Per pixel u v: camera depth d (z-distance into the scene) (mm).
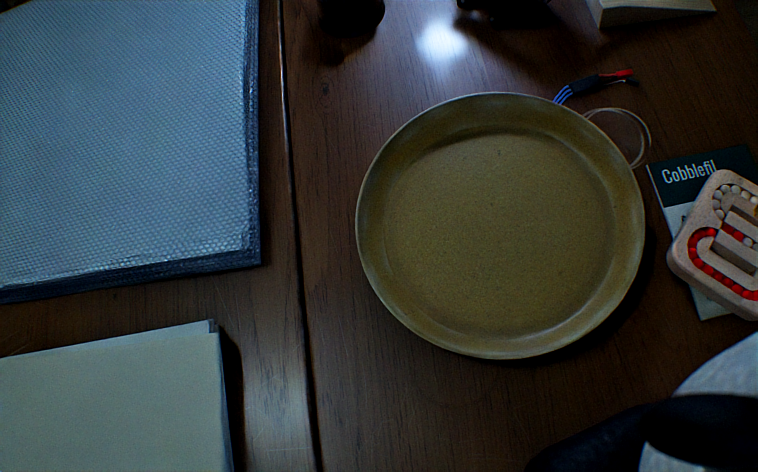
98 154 555
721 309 451
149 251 508
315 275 523
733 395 181
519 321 474
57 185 550
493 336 473
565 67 562
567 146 523
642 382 445
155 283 546
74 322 545
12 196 557
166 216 514
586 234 491
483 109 538
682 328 455
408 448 457
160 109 562
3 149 584
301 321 510
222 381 492
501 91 563
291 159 580
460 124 544
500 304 481
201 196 516
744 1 1434
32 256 525
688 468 227
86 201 536
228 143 532
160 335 495
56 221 534
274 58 622
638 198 471
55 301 557
